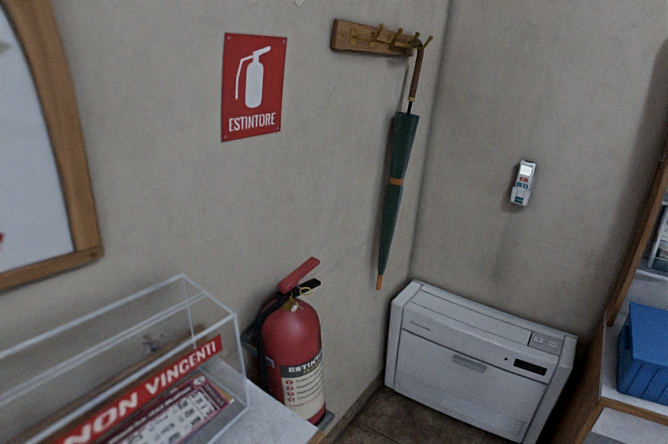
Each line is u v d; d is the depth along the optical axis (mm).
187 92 505
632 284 1260
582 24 1188
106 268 442
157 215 495
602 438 1337
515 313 1477
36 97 346
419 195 1529
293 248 851
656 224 1195
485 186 1420
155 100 458
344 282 1117
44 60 341
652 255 1160
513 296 1465
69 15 359
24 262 372
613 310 1194
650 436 856
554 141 1296
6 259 363
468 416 1419
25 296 390
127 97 421
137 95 432
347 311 1172
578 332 1393
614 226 1271
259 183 705
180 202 532
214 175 592
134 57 418
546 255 1383
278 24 649
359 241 1154
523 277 1433
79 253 400
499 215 1421
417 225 1563
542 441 1409
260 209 722
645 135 1181
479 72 1346
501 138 1363
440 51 1368
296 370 696
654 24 1105
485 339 1309
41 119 352
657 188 1090
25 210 361
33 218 366
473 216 1461
